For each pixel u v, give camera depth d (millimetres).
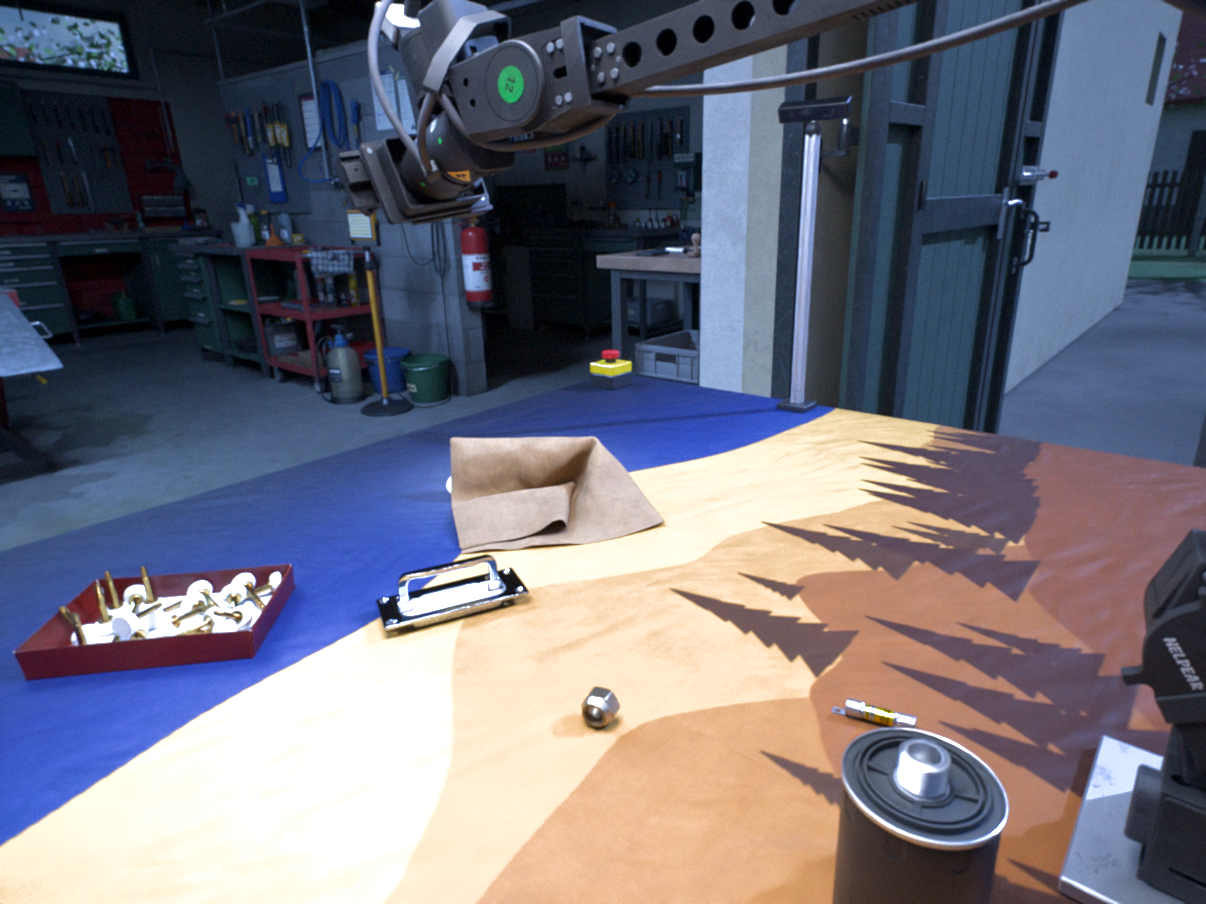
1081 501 1010
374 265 3892
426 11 566
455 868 480
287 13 7716
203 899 465
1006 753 566
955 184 2355
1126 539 900
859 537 919
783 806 521
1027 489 1053
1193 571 402
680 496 1057
